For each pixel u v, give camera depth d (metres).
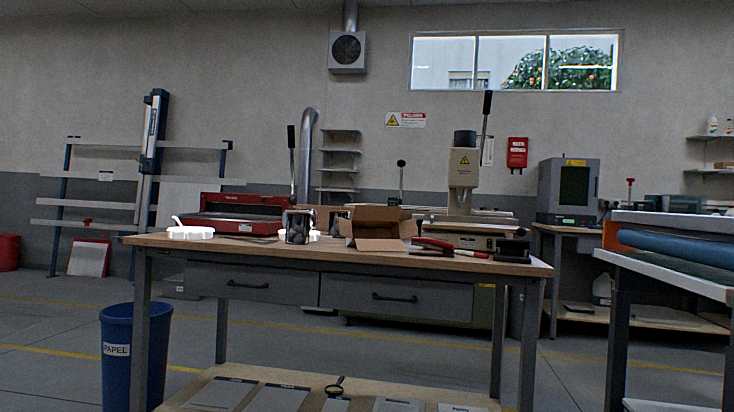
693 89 3.753
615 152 3.867
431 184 4.152
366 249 1.395
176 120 4.611
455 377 2.501
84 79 4.800
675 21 3.772
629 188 1.879
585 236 3.242
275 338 3.012
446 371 2.582
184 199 4.379
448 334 3.299
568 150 3.935
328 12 4.293
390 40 4.205
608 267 3.887
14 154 4.970
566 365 2.778
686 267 1.397
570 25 3.920
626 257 1.638
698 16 3.740
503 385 2.424
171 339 2.889
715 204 3.733
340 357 2.720
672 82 3.781
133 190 4.709
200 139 4.565
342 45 4.081
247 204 1.889
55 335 2.854
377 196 4.244
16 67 4.953
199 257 1.461
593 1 3.885
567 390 2.400
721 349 3.269
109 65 4.744
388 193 4.225
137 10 4.622
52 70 4.870
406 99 4.185
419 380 2.435
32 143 4.927
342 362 2.640
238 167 4.494
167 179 4.438
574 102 3.922
